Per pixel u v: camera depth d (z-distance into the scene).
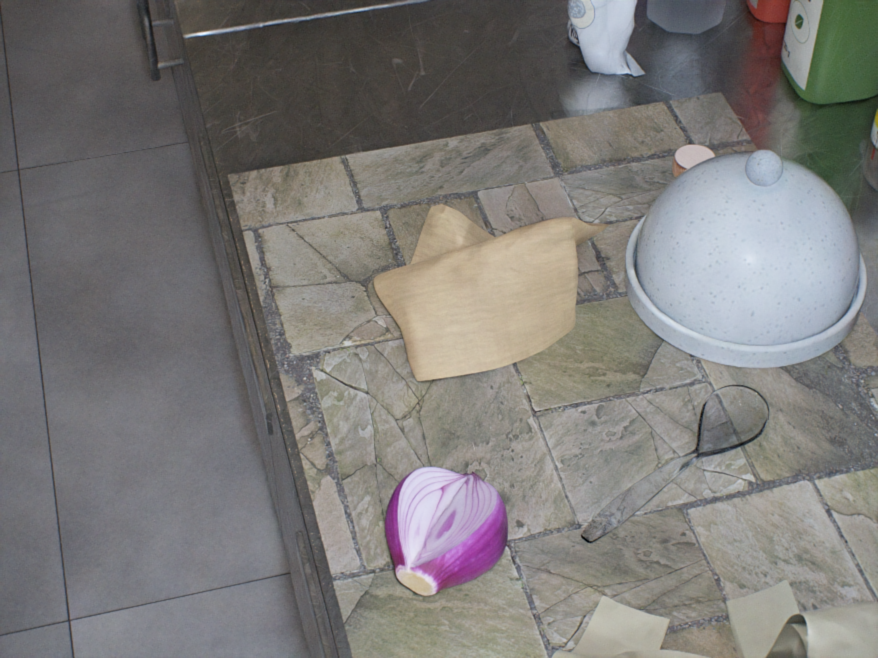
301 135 1.193
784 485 0.950
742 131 1.192
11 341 2.249
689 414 0.990
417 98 1.225
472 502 0.880
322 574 0.907
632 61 1.257
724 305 0.997
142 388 2.183
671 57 1.262
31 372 2.206
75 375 2.201
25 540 1.999
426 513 0.877
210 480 2.067
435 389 1.006
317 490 0.948
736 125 1.197
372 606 0.889
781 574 0.904
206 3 1.319
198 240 2.399
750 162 0.994
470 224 1.085
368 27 1.293
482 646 0.870
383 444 0.974
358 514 0.935
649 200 1.136
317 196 1.140
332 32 1.288
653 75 1.245
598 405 0.996
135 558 1.979
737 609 0.860
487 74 1.247
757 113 1.210
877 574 0.903
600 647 0.866
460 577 0.862
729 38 1.280
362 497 0.945
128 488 2.058
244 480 2.067
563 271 1.007
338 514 0.936
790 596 0.870
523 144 1.182
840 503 0.940
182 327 2.267
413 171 1.160
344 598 0.893
